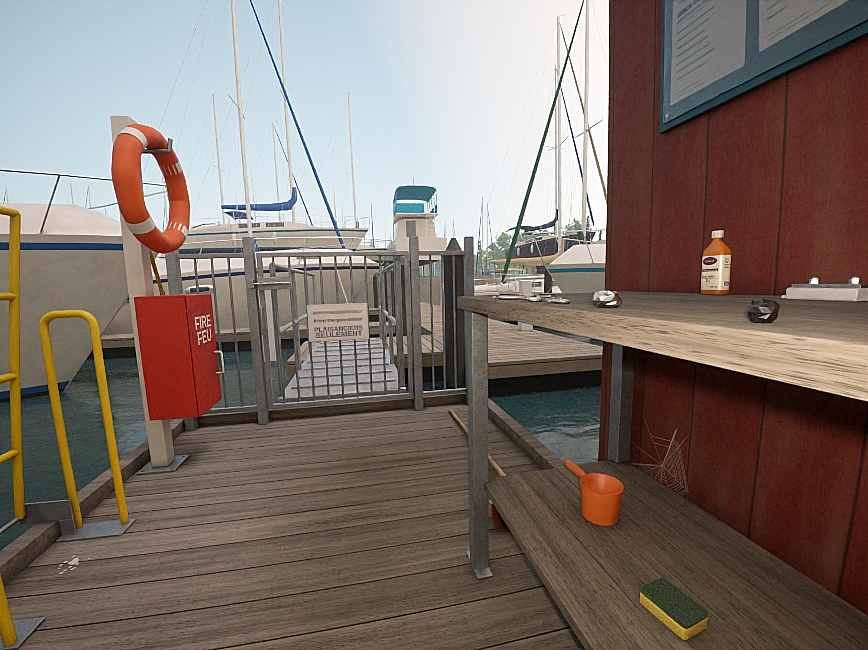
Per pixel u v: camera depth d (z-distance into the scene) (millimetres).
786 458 795
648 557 804
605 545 848
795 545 779
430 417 2564
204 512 1509
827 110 684
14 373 1220
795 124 741
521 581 1126
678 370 1076
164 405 1755
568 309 530
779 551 812
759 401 850
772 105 781
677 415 1086
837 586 701
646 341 385
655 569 768
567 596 711
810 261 733
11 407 1229
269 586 1124
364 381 2994
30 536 1241
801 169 737
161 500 1596
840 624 611
